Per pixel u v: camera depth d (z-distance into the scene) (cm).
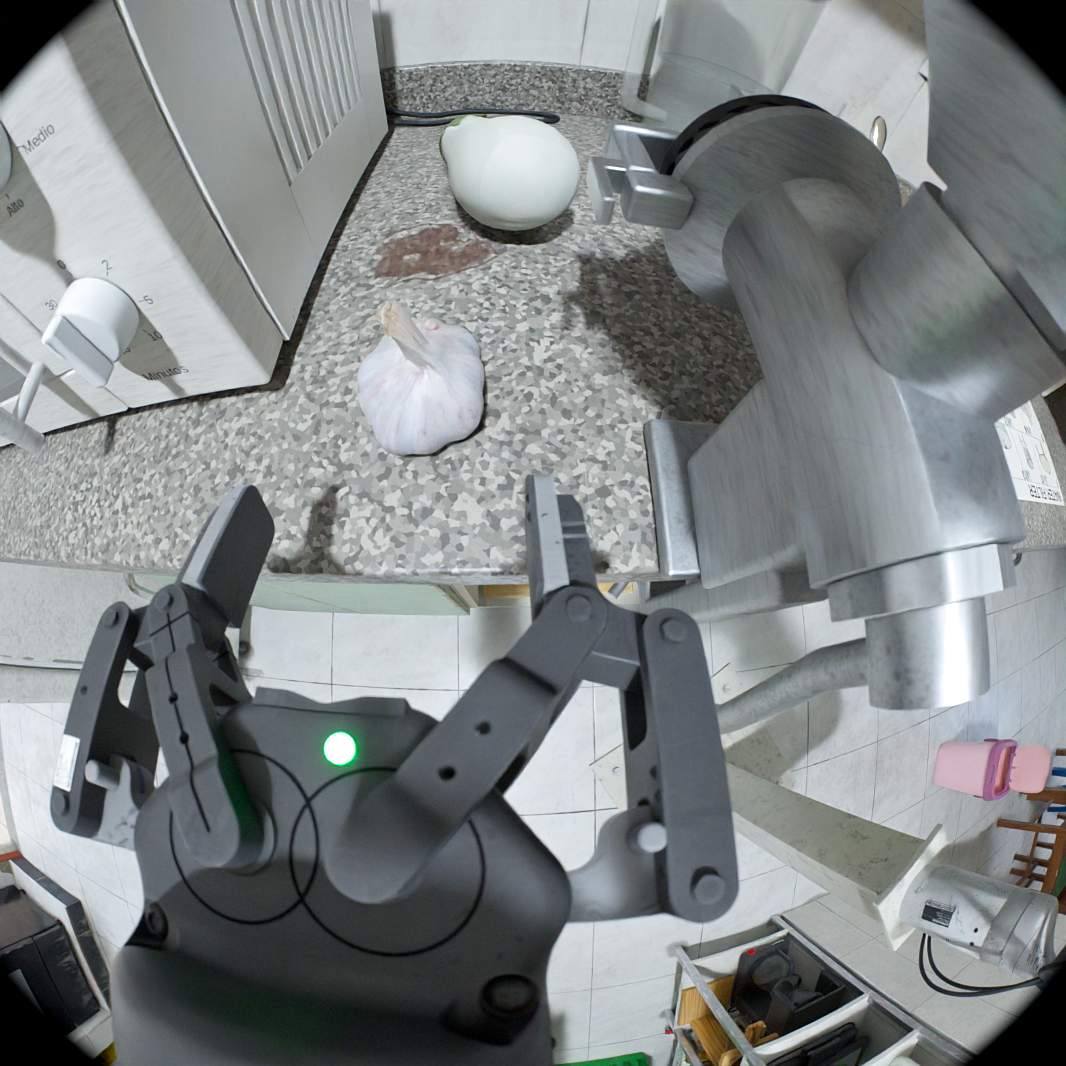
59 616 34.8
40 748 72.4
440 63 24.0
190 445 17.8
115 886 63.0
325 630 98.7
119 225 6.8
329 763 5.9
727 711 15.0
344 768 5.8
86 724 5.0
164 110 5.3
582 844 87.9
